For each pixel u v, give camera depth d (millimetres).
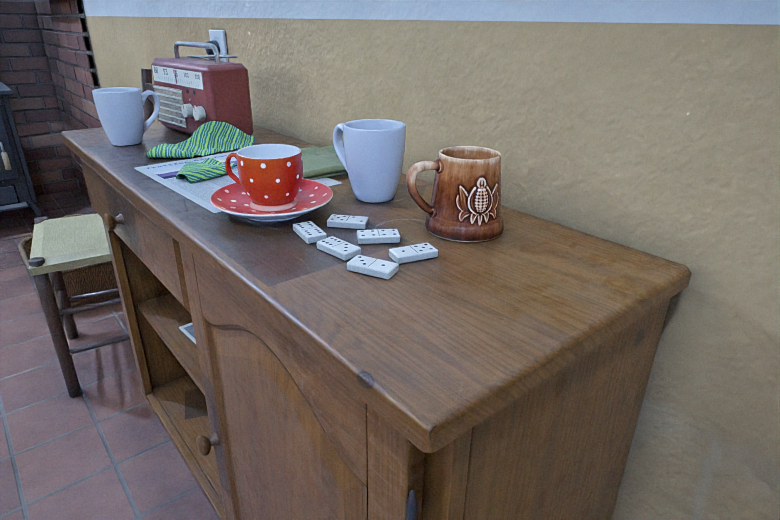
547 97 650
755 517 585
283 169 633
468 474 410
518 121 692
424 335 421
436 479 409
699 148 532
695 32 508
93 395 1594
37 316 2008
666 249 584
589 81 603
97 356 1777
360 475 465
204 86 978
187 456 1235
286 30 1072
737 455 583
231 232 618
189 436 1294
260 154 692
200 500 1252
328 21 955
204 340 746
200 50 1433
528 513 516
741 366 555
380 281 507
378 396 362
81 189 3406
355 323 436
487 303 470
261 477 707
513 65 676
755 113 487
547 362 399
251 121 1061
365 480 459
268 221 651
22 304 2091
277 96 1171
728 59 493
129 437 1437
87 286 2015
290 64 1094
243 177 641
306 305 463
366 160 684
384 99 890
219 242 590
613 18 565
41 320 1982
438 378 371
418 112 835
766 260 511
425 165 584
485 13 689
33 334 1895
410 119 853
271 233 617
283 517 677
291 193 660
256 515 779
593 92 603
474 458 406
